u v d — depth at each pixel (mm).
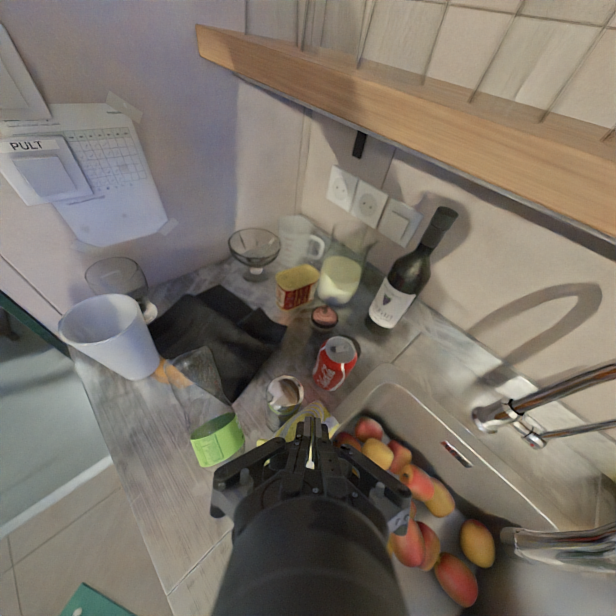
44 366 1244
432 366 543
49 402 1145
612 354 379
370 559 86
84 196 381
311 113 569
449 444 469
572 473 440
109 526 918
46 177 337
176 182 467
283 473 142
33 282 414
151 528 311
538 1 285
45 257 404
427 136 189
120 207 429
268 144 546
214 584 289
